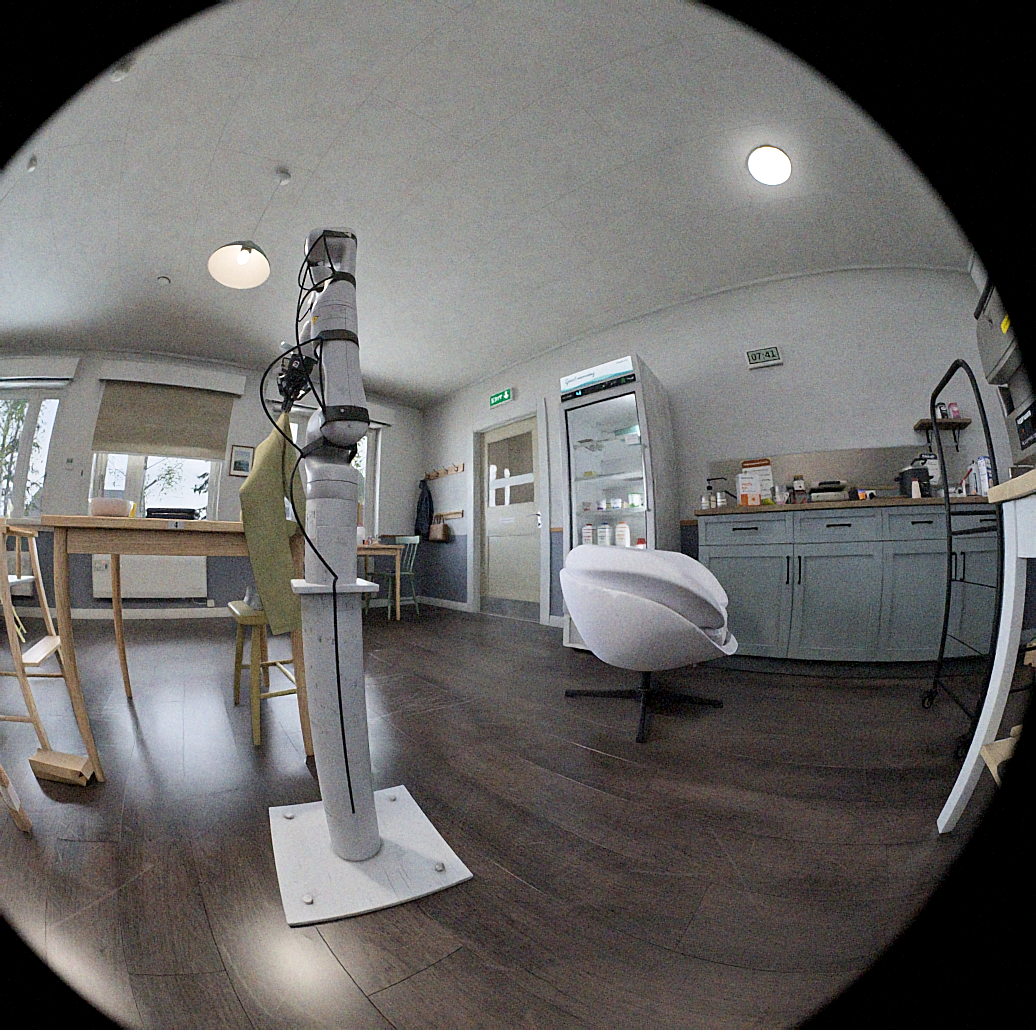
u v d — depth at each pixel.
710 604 0.894
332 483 0.549
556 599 3.050
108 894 0.177
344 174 1.147
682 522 2.215
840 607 1.047
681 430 2.206
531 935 0.341
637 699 1.299
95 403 2.019
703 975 0.148
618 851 0.526
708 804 0.598
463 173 1.214
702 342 1.998
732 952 0.166
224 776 0.727
